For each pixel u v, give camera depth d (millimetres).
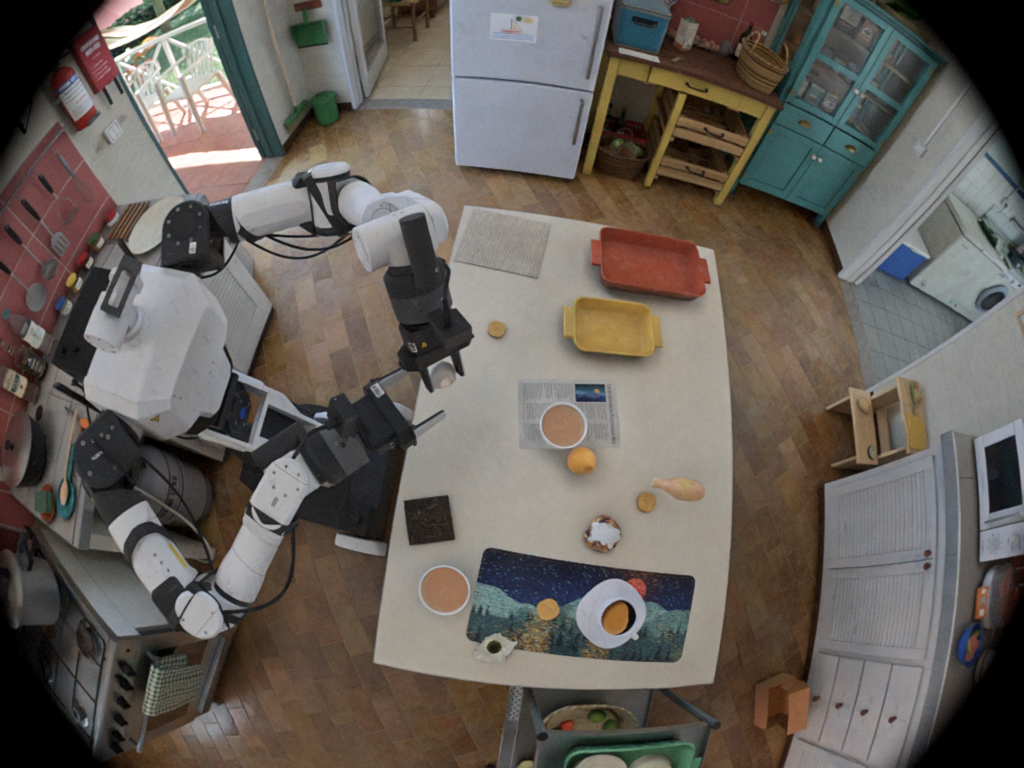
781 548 1630
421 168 2325
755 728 1293
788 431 1843
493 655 790
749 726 1301
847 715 950
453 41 1509
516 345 1055
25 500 689
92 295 473
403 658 778
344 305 1958
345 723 1281
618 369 1046
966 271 1874
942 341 2198
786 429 1844
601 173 2386
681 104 1767
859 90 1309
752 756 1229
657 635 816
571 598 845
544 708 947
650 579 865
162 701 746
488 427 977
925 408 1428
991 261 1625
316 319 1925
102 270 491
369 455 1519
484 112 1906
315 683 1338
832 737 957
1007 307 847
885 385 1776
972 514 760
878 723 767
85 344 448
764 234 2320
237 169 2336
